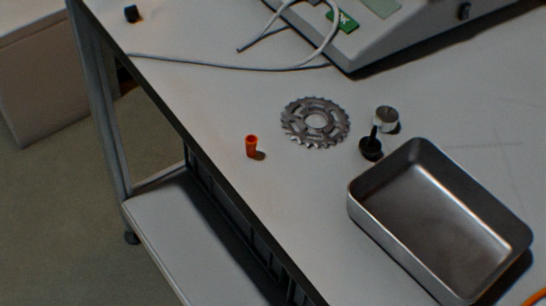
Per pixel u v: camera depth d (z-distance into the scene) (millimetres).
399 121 592
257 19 671
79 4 702
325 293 477
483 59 662
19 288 1423
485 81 640
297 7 638
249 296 1241
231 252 1298
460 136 587
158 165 1671
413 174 551
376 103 604
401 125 589
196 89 598
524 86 642
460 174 522
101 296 1431
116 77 1739
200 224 1333
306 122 581
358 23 609
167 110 590
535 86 644
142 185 1403
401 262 486
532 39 698
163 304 1432
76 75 1608
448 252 505
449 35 683
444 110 606
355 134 577
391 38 607
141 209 1345
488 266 499
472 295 480
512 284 493
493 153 577
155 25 655
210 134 564
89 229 1537
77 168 1648
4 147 1676
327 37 606
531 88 641
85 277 1456
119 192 1326
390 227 515
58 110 1660
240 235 1301
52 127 1693
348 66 605
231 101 591
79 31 927
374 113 575
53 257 1481
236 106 588
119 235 1533
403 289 484
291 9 639
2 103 1503
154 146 1710
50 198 1584
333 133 576
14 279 1436
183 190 1383
